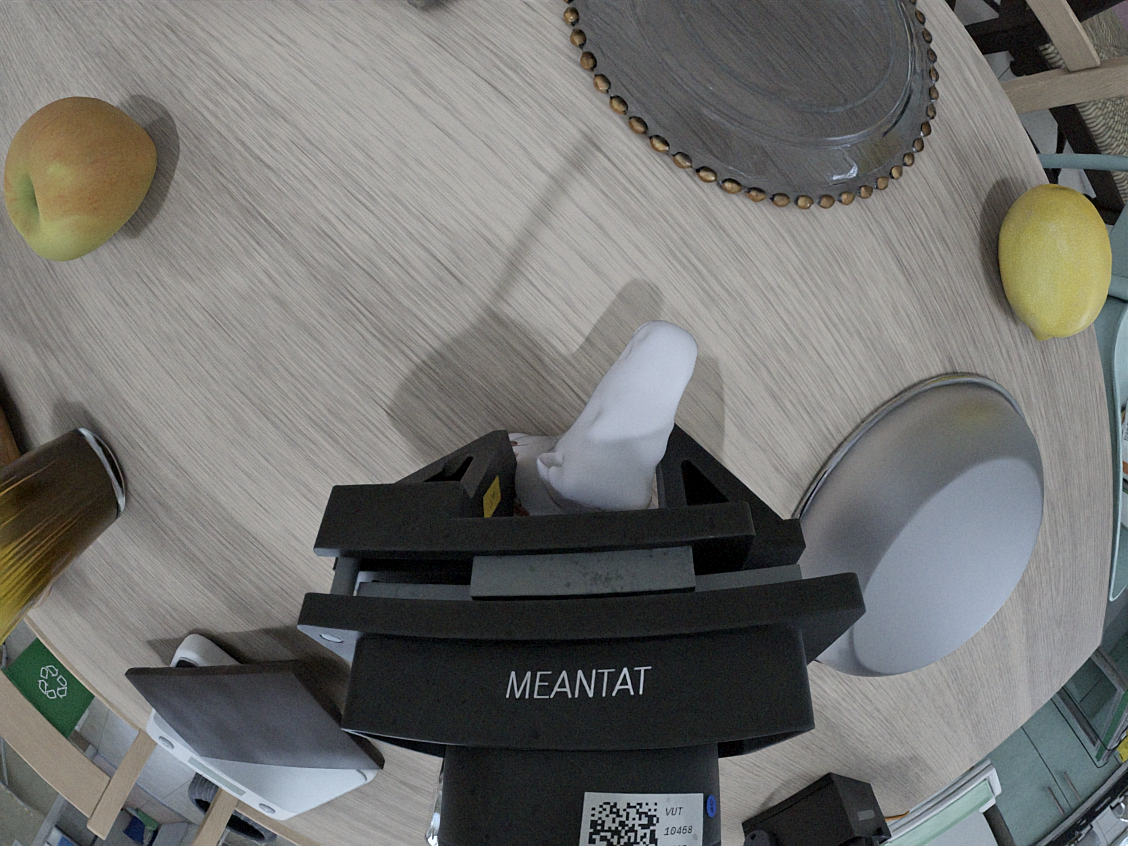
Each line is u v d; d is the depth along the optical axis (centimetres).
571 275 16.9
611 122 15.0
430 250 16.6
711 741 6.4
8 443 17.6
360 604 8.4
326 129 14.9
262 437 19.2
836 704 25.5
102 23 11.4
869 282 16.6
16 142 7.9
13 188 8.9
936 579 17.4
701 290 17.0
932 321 17.0
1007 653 25.5
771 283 16.8
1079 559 22.4
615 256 16.7
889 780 31.3
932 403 17.2
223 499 20.4
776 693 6.7
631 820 6.0
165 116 14.1
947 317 16.9
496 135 15.2
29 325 17.1
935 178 14.8
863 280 16.6
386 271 16.9
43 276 16.2
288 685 19.9
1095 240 9.7
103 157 10.5
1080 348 16.9
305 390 18.5
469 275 16.9
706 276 16.8
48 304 16.8
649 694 7.1
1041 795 78.3
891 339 17.4
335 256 16.7
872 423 18.2
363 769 22.5
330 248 16.5
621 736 6.7
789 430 18.8
